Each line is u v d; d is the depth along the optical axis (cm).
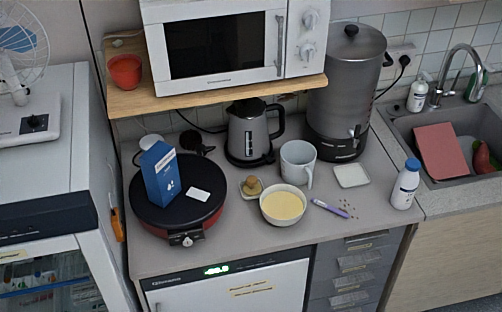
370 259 171.7
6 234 111.8
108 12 147.9
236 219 158.0
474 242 185.0
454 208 160.8
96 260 126.5
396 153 179.1
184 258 147.7
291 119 192.8
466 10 178.8
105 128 164.0
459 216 168.6
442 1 173.8
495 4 180.0
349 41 147.8
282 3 116.2
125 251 160.6
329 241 163.1
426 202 162.6
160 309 158.4
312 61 130.4
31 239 115.0
